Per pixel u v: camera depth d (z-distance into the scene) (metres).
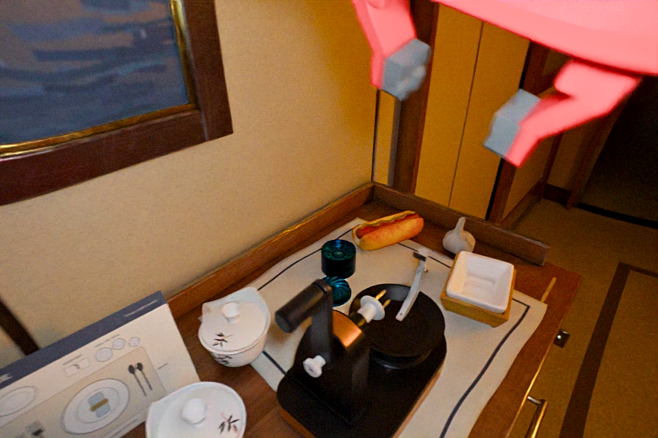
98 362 0.383
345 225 0.780
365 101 0.750
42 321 0.435
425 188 1.140
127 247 0.482
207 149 0.519
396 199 0.825
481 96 1.207
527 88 1.462
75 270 0.441
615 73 0.086
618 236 2.215
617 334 1.593
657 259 2.029
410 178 0.922
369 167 0.854
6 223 0.375
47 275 0.419
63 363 0.362
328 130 0.697
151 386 0.427
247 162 0.580
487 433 0.409
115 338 0.391
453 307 0.549
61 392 0.366
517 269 0.650
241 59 0.506
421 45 0.138
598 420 1.290
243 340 0.455
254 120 0.561
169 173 0.489
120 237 0.470
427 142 1.032
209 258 0.595
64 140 0.361
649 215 2.413
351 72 0.685
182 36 0.409
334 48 0.630
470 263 0.612
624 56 0.078
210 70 0.442
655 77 4.142
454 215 0.738
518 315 0.557
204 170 0.527
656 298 1.782
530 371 0.475
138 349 0.410
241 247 0.639
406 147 0.892
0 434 0.348
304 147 0.665
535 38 0.086
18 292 0.406
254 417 0.431
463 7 0.094
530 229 2.296
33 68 0.333
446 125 1.084
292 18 0.542
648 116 4.182
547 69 1.579
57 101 0.352
